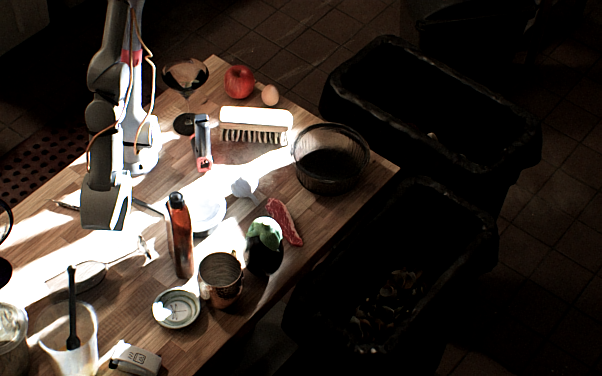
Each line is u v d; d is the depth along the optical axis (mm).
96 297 2107
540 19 3702
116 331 2057
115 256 2175
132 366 1986
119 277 2141
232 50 3915
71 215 2241
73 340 1944
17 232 2206
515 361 3083
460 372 3051
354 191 2317
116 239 2204
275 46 3939
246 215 2260
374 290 2516
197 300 2084
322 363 2344
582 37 4044
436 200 2463
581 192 3525
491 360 3082
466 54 3581
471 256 2324
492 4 3407
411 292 2455
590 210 3474
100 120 2023
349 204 2292
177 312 2081
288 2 4112
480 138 2766
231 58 3887
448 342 3117
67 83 3768
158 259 2175
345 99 2660
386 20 4062
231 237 2220
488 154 2797
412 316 2210
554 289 3260
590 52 3990
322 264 2292
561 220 3441
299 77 3834
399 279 2410
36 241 2192
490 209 2752
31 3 3675
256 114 2373
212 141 2398
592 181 3560
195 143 2284
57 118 3641
